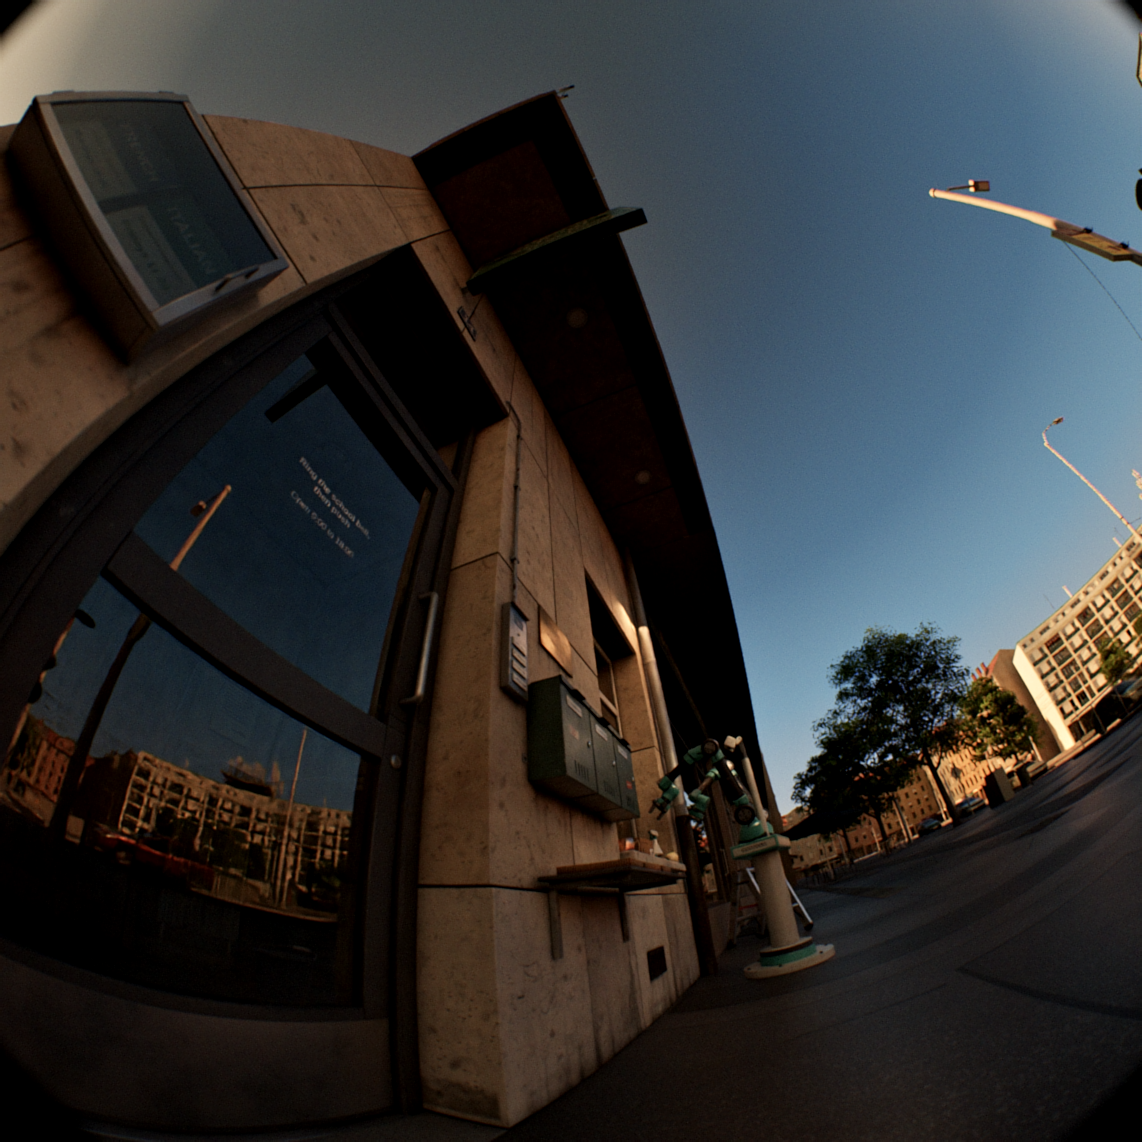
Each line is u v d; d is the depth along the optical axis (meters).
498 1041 0.559
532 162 2.364
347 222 1.204
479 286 2.292
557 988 0.821
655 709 3.541
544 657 1.729
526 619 1.594
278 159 0.837
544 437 3.222
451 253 2.433
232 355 0.869
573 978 0.905
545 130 2.203
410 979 0.683
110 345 0.384
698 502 4.617
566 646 2.005
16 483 0.239
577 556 2.903
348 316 2.008
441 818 1.002
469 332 2.238
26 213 0.173
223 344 0.793
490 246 2.767
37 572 0.346
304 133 0.985
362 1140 0.248
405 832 0.937
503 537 1.762
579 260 2.903
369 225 1.374
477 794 1.020
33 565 0.340
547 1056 0.627
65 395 0.312
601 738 1.621
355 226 1.258
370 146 1.567
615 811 1.585
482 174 2.387
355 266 1.308
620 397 3.733
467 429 2.451
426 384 2.350
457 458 2.233
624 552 4.886
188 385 0.722
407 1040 0.555
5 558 0.290
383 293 1.877
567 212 2.642
